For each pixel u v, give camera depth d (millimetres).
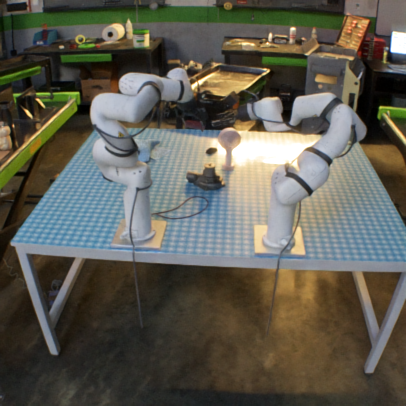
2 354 2057
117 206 1902
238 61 5363
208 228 1756
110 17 5187
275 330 2242
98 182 2092
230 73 3449
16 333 2191
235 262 1624
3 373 1951
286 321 2297
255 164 2257
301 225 1771
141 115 1312
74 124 4876
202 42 5274
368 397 1835
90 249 1642
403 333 2171
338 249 1627
